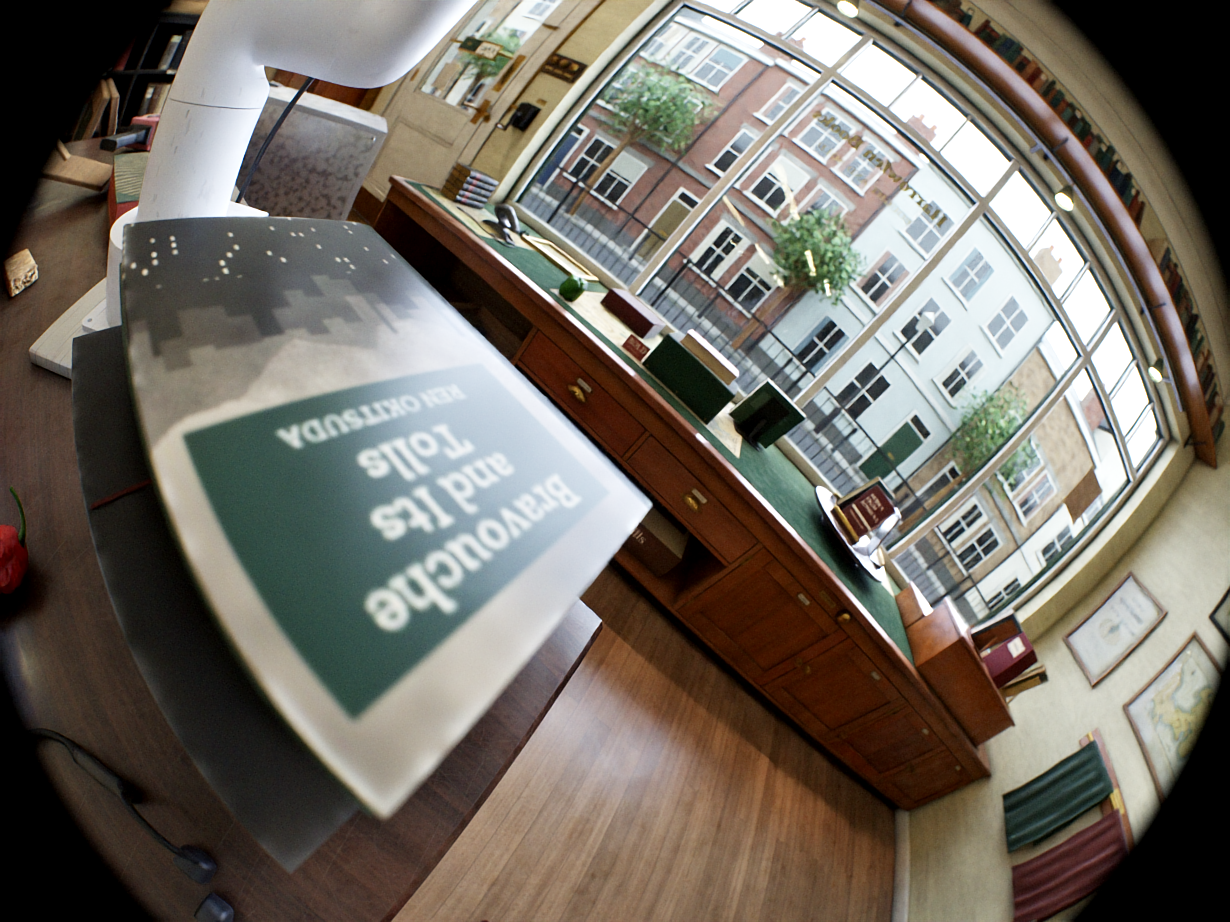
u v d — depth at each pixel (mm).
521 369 1461
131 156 148
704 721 1276
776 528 1204
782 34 1134
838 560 1350
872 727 1314
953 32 614
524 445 139
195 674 65
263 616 53
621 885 691
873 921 799
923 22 695
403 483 96
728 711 1377
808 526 1363
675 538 1551
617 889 677
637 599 1524
